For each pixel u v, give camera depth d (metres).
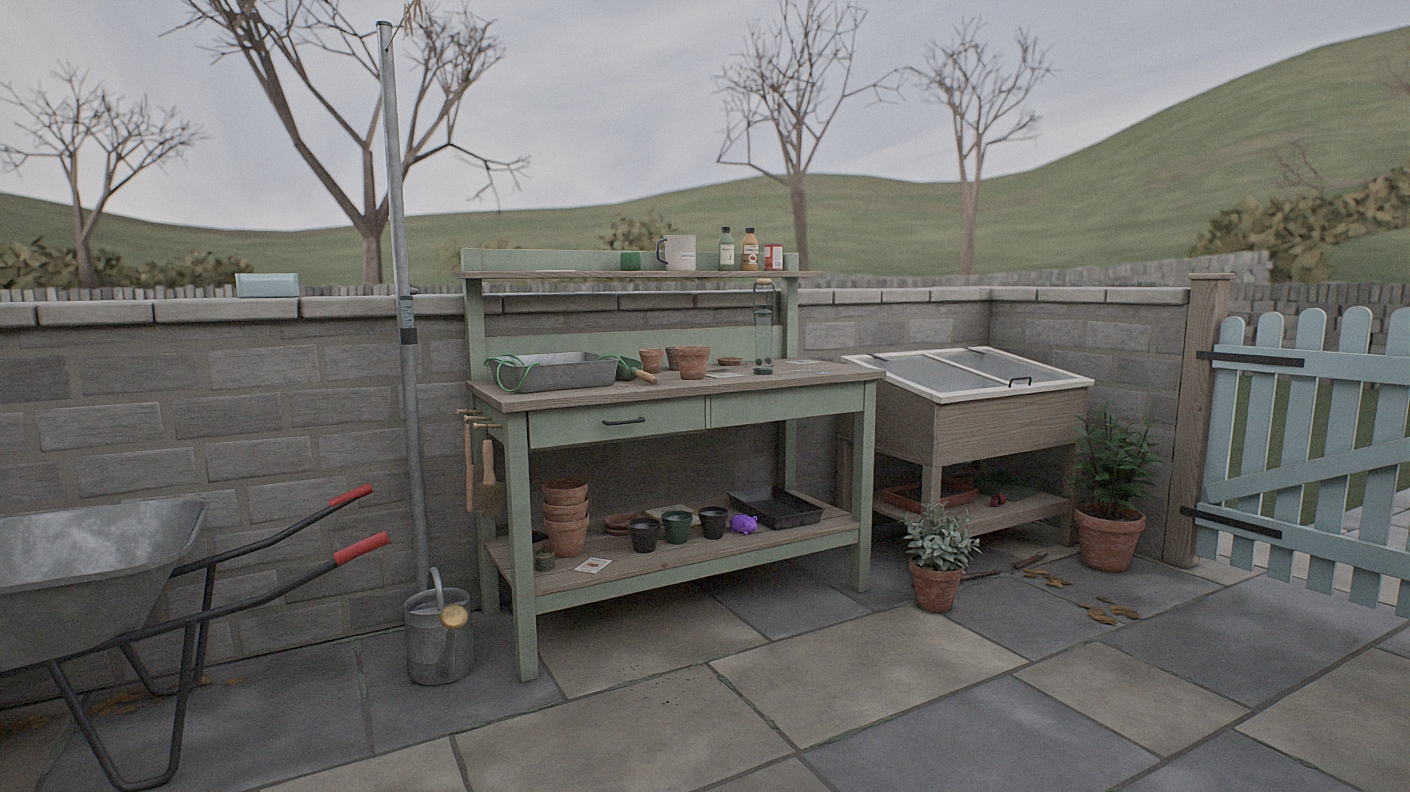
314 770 1.774
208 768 1.779
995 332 3.694
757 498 2.994
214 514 2.213
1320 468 2.523
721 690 2.113
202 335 2.136
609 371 2.259
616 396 2.142
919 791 1.685
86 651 1.636
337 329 2.304
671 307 2.824
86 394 2.024
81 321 1.971
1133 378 3.087
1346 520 3.586
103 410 2.047
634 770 1.768
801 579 2.897
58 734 1.914
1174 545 2.988
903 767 1.771
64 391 2.000
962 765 1.775
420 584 2.422
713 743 1.870
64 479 2.029
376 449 2.410
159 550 2.031
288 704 2.054
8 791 1.694
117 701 2.062
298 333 2.253
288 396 2.267
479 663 2.273
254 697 2.088
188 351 2.126
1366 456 2.407
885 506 3.112
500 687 2.137
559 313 2.644
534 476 2.686
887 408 2.920
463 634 2.182
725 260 2.770
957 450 2.783
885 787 1.699
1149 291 2.962
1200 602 2.655
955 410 2.746
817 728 1.928
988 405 2.831
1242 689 2.090
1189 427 2.899
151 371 2.089
